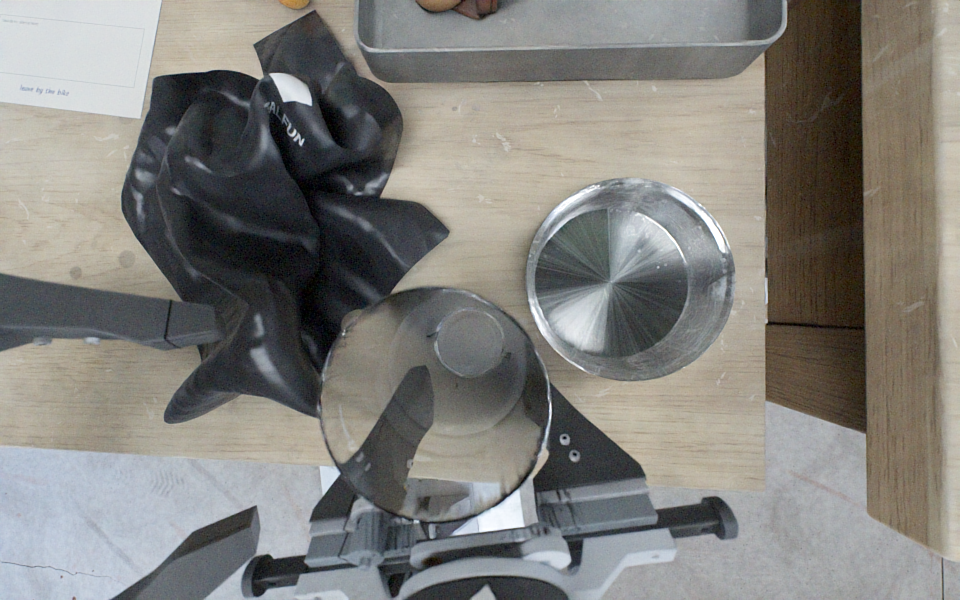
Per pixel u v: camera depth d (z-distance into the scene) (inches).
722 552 40.12
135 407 10.08
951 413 6.20
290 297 7.54
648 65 8.80
